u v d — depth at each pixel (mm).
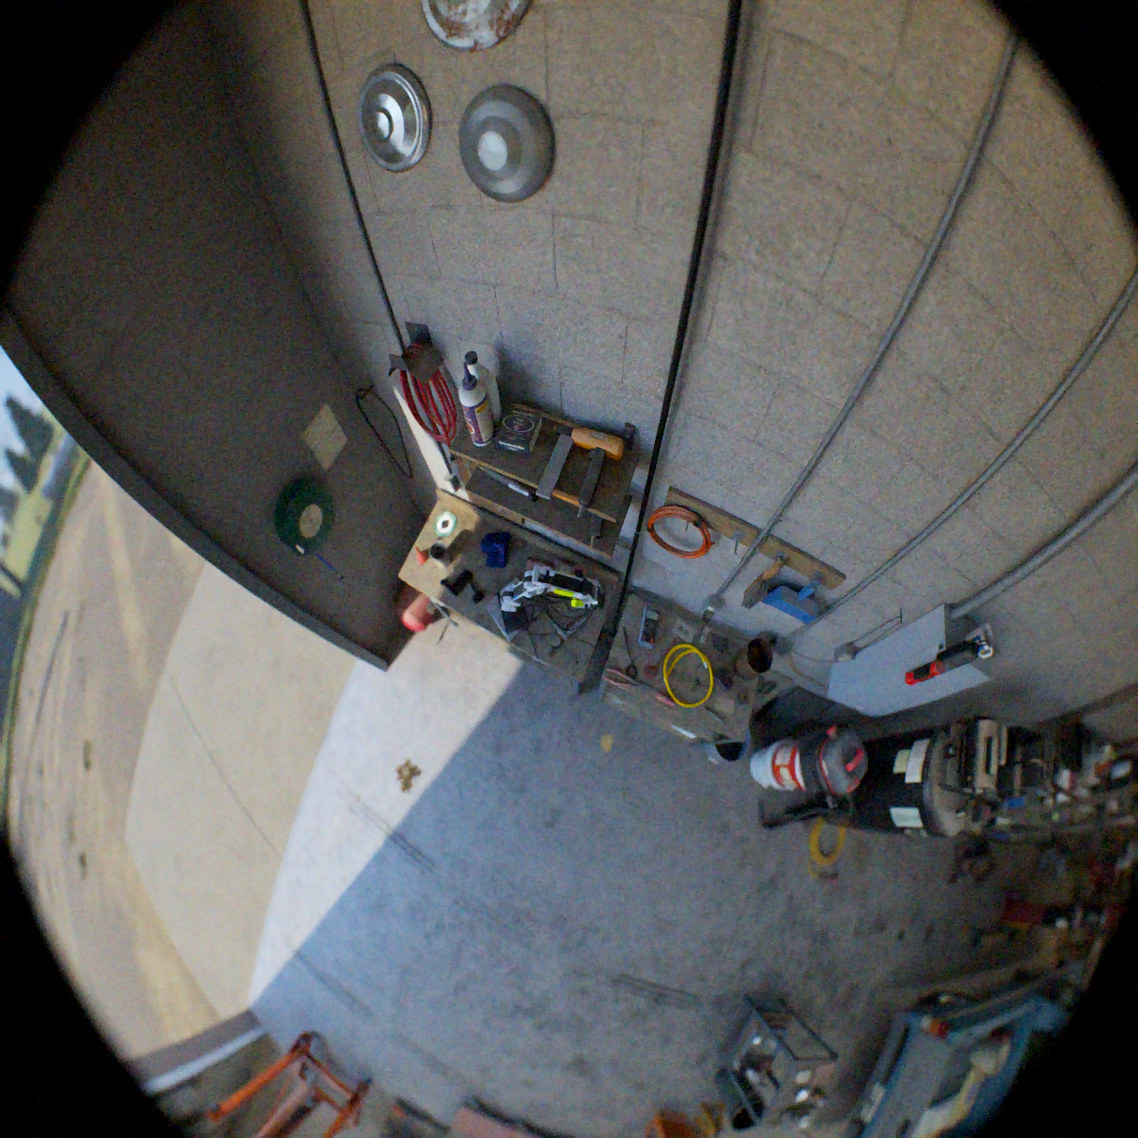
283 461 1357
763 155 408
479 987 1732
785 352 689
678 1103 1259
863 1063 1077
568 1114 1251
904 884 1786
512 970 1804
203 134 358
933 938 1469
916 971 1373
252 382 1056
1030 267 200
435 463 1902
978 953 1172
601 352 939
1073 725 607
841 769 1370
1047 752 567
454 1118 1152
